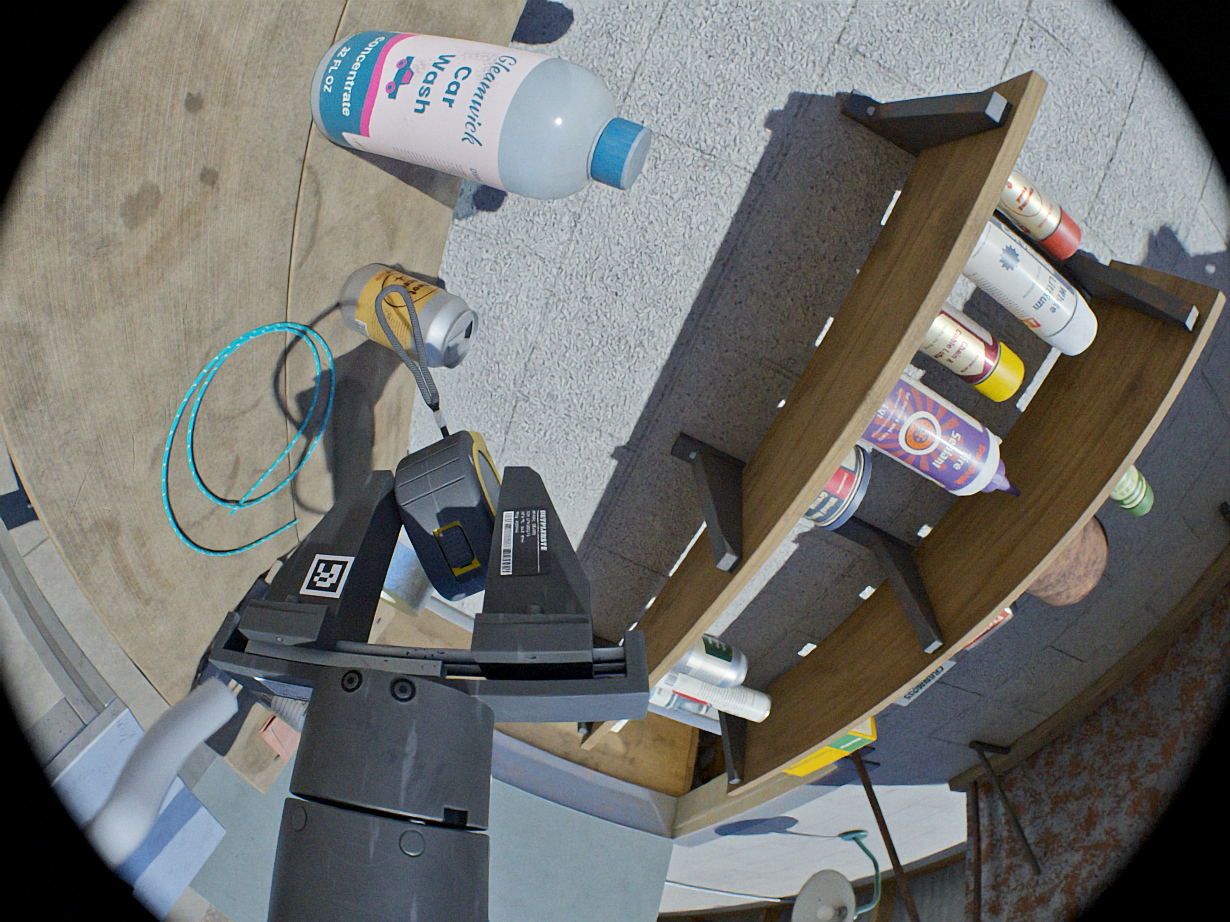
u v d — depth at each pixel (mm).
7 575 166
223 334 240
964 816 1110
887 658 559
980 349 395
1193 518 456
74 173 90
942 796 1035
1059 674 702
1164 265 333
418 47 189
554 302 601
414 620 2033
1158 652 562
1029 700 757
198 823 271
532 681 116
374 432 519
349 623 135
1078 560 396
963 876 1356
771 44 388
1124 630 606
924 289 305
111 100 88
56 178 81
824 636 773
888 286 378
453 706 104
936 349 415
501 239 573
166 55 100
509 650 117
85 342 135
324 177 261
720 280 541
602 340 611
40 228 84
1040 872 500
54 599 543
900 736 891
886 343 344
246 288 243
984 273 313
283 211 242
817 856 1447
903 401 384
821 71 392
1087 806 520
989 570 448
